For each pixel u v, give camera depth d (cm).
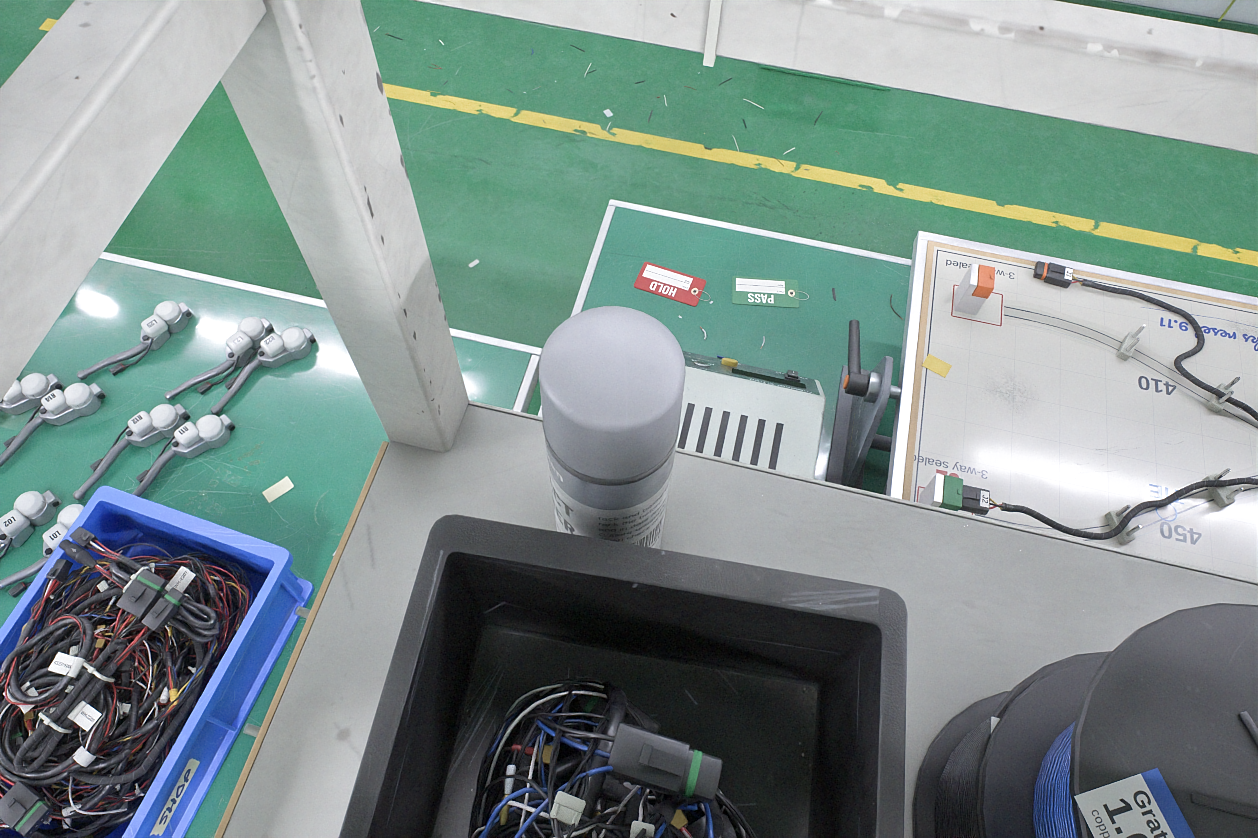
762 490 51.3
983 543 50.0
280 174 32.9
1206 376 97.3
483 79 255.4
